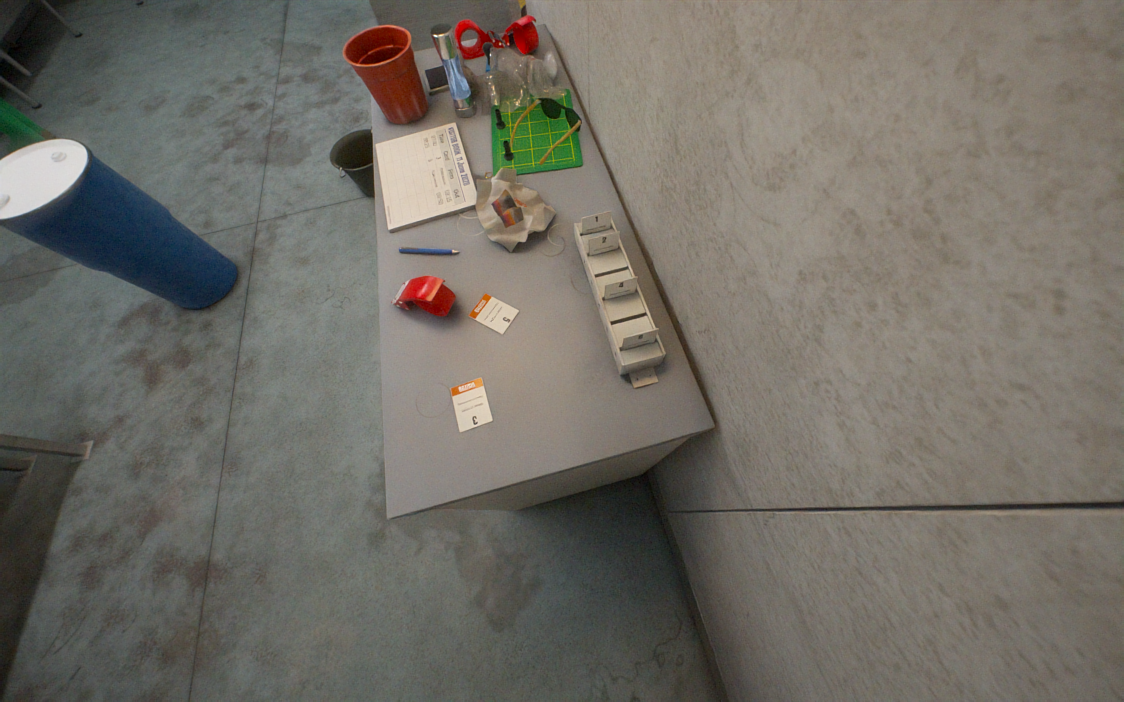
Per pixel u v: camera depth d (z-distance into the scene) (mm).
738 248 447
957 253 221
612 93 753
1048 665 229
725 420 610
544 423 643
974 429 237
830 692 497
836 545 405
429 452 634
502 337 717
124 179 1515
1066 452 195
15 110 2432
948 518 269
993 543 243
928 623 310
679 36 458
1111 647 197
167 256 1653
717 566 858
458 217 853
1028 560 225
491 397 668
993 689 268
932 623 306
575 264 778
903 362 273
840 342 327
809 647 523
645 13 530
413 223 843
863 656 407
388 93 920
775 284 396
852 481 356
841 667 455
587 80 908
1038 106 174
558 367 684
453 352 710
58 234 1367
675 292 686
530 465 615
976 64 191
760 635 699
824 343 347
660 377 665
